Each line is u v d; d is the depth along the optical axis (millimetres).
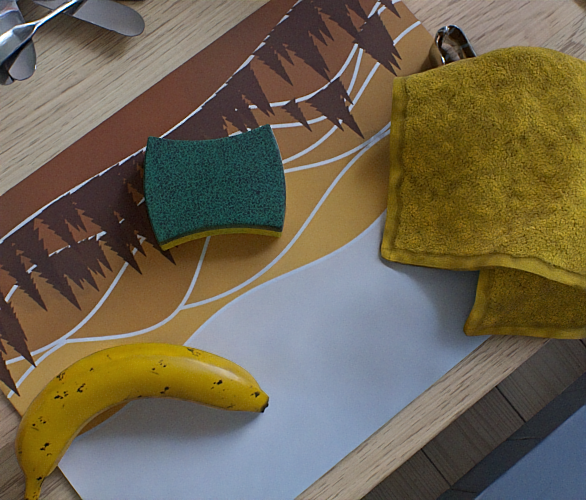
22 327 657
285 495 642
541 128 653
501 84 654
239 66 698
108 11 690
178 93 693
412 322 667
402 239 673
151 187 650
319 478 648
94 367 616
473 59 661
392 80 701
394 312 668
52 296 661
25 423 618
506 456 1163
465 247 656
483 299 642
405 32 708
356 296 669
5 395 650
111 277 665
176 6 708
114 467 641
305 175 685
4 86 692
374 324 666
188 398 623
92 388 614
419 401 660
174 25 705
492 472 1136
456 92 652
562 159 644
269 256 672
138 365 616
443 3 717
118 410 648
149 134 686
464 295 672
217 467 644
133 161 682
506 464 1117
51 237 669
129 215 674
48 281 663
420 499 1380
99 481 639
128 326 659
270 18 706
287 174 684
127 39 702
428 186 666
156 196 649
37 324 657
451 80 652
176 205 649
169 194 650
